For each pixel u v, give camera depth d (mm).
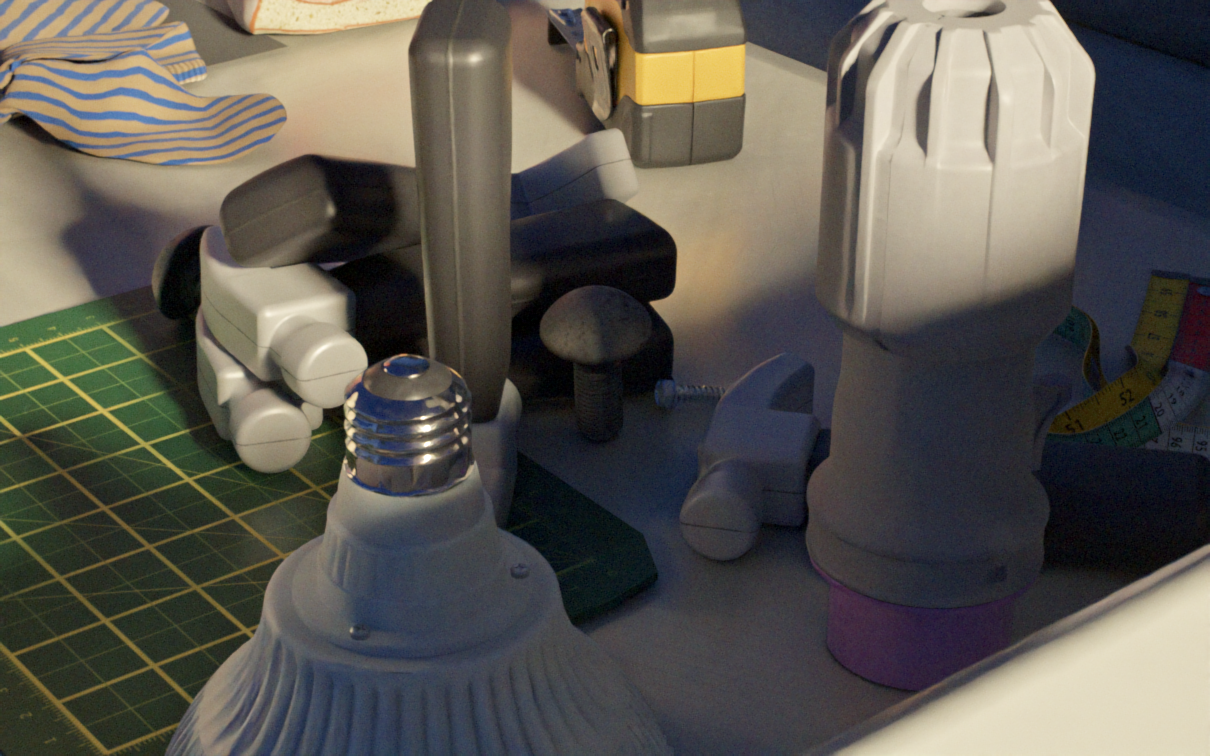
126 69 944
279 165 695
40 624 631
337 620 523
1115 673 216
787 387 710
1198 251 855
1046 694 213
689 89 901
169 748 558
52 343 772
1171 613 225
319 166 687
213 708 547
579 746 532
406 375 510
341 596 522
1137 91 2754
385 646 516
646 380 743
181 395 741
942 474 584
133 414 730
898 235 557
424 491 513
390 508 513
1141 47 2880
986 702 213
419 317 711
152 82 946
